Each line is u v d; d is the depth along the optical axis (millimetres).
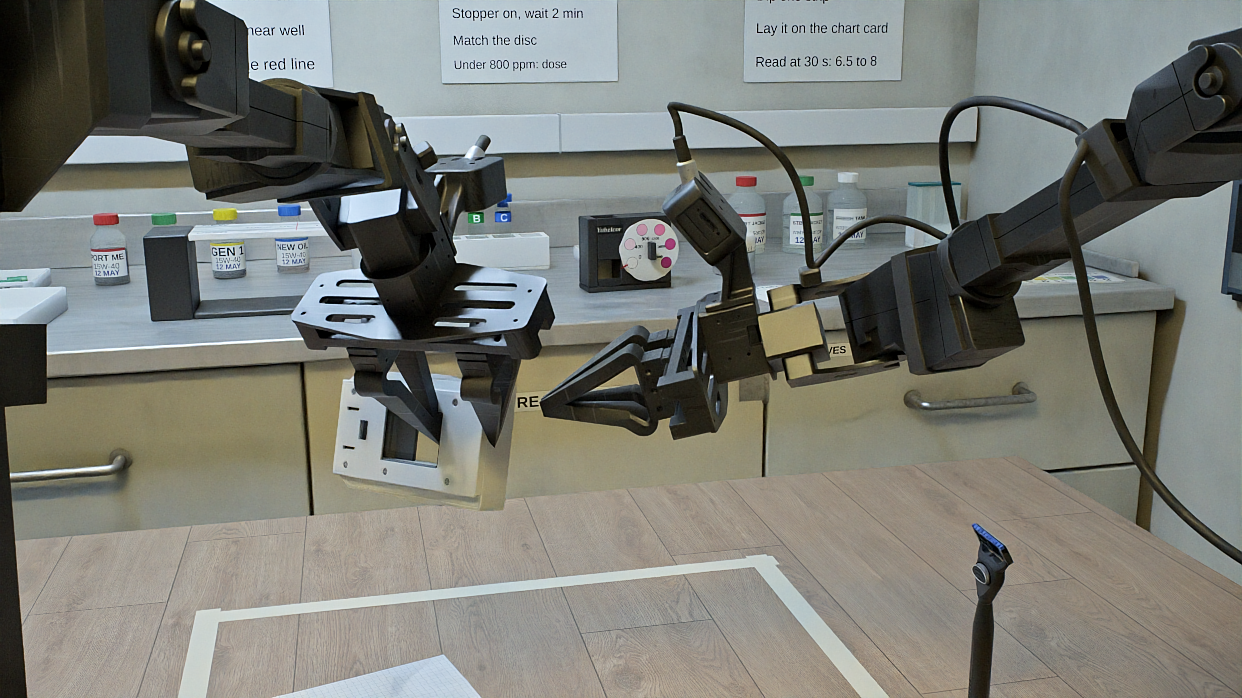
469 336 653
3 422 279
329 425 1425
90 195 1844
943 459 1628
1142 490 1750
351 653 967
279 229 1486
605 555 1155
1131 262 1697
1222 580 1090
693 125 2002
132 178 1852
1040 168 1954
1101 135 496
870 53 2078
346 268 1826
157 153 1820
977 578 823
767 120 2029
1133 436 1691
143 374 1363
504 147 1938
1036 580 1093
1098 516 1244
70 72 266
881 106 2108
